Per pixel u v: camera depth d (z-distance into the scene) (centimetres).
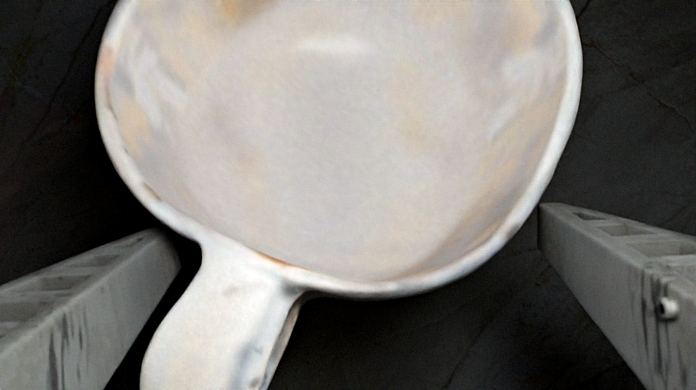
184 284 47.3
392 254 13.6
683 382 6.4
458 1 13.8
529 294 44.3
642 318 7.3
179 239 47.3
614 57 43.3
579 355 43.9
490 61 13.8
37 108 48.6
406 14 15.0
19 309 7.6
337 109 15.7
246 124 15.1
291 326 12.0
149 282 10.1
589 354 43.8
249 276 9.2
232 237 13.0
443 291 45.0
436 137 15.2
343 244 13.9
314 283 9.1
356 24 15.6
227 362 8.9
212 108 14.6
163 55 12.6
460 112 15.0
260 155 14.9
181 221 9.5
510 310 44.4
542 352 44.2
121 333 8.8
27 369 6.3
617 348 8.1
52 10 48.3
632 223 9.4
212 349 8.9
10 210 49.0
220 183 14.1
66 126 48.3
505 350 44.5
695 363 6.1
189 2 12.8
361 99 15.8
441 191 14.4
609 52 43.4
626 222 9.4
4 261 49.1
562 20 11.4
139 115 11.6
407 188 14.8
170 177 12.1
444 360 45.1
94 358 7.9
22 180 48.8
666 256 7.6
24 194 48.8
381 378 45.6
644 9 43.0
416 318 45.3
